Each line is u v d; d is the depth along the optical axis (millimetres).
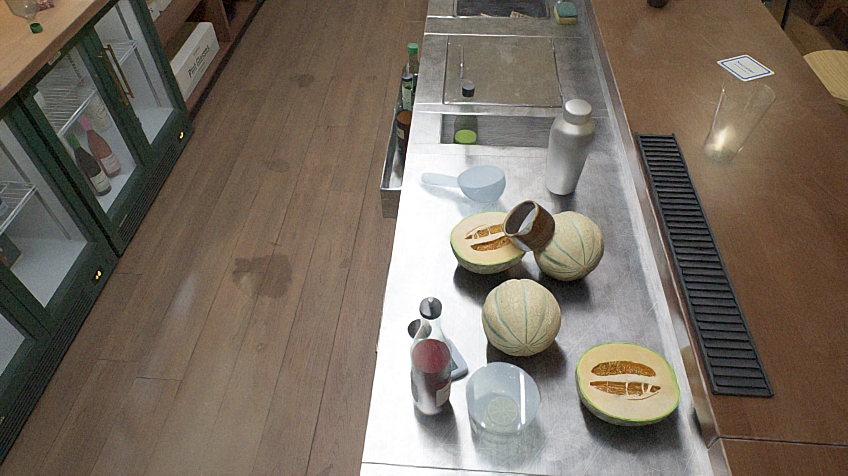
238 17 3592
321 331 2105
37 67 1772
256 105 3122
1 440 1759
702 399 772
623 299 1097
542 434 915
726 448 712
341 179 2689
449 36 1815
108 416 1885
